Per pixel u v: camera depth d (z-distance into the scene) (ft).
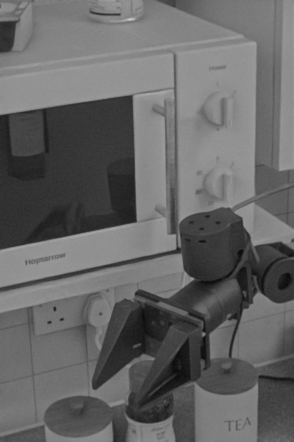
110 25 4.573
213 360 5.775
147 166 4.232
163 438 5.559
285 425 5.958
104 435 5.267
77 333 5.928
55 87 3.951
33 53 4.145
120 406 6.186
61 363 5.952
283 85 4.674
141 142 4.183
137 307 3.922
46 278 4.320
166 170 4.125
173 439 5.627
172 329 3.775
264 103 4.822
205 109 4.234
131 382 5.477
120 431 5.950
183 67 4.148
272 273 4.138
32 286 4.256
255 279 4.198
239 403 5.538
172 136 4.065
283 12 4.547
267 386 6.342
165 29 4.470
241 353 6.474
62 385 6.005
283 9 4.542
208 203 4.415
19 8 4.267
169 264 4.461
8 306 4.208
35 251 4.152
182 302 3.946
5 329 5.727
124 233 4.294
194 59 4.156
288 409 6.107
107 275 4.352
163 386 3.819
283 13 4.549
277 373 6.475
